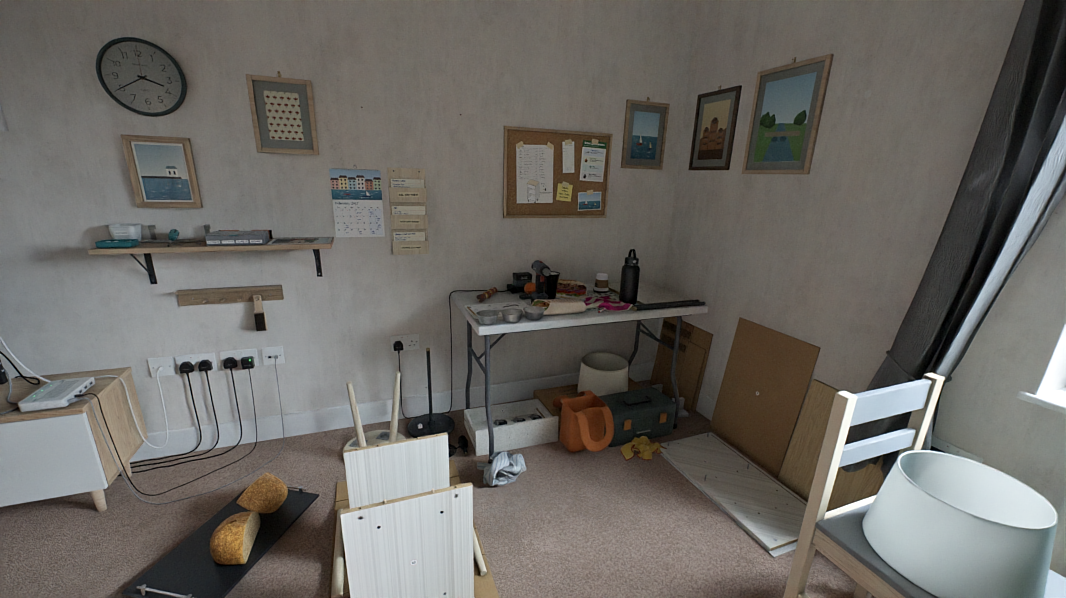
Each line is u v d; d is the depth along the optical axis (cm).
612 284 254.4
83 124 165.6
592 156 241.9
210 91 176.2
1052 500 126.8
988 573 91.9
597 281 239.2
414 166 211.5
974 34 134.6
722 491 192.0
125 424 182.2
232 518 153.7
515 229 238.9
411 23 194.3
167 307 191.8
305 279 208.4
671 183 266.2
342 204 204.3
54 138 163.9
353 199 205.4
